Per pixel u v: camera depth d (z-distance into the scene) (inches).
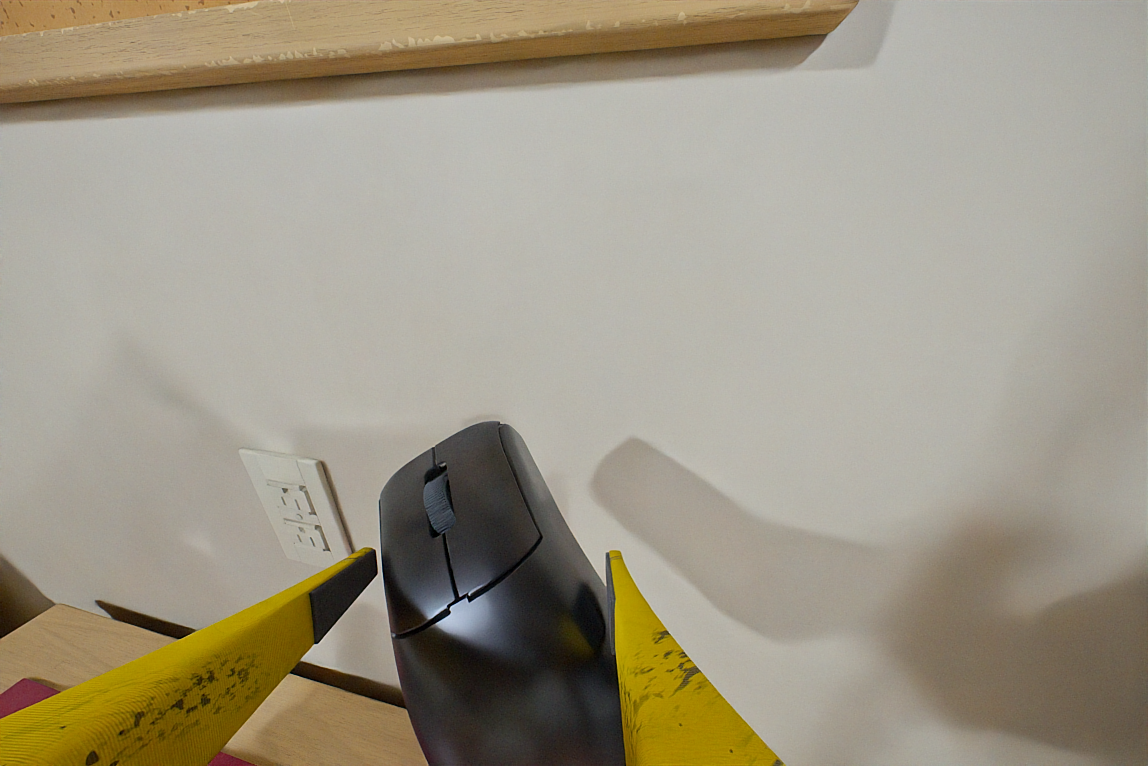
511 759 3.08
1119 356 5.12
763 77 4.71
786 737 10.61
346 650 14.62
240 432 10.20
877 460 6.52
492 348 7.28
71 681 14.67
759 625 8.92
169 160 7.10
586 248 6.08
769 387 6.39
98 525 14.78
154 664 2.45
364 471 9.74
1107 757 8.26
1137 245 4.60
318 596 3.50
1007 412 5.73
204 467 11.33
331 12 4.87
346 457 9.66
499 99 5.46
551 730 3.09
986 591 7.15
